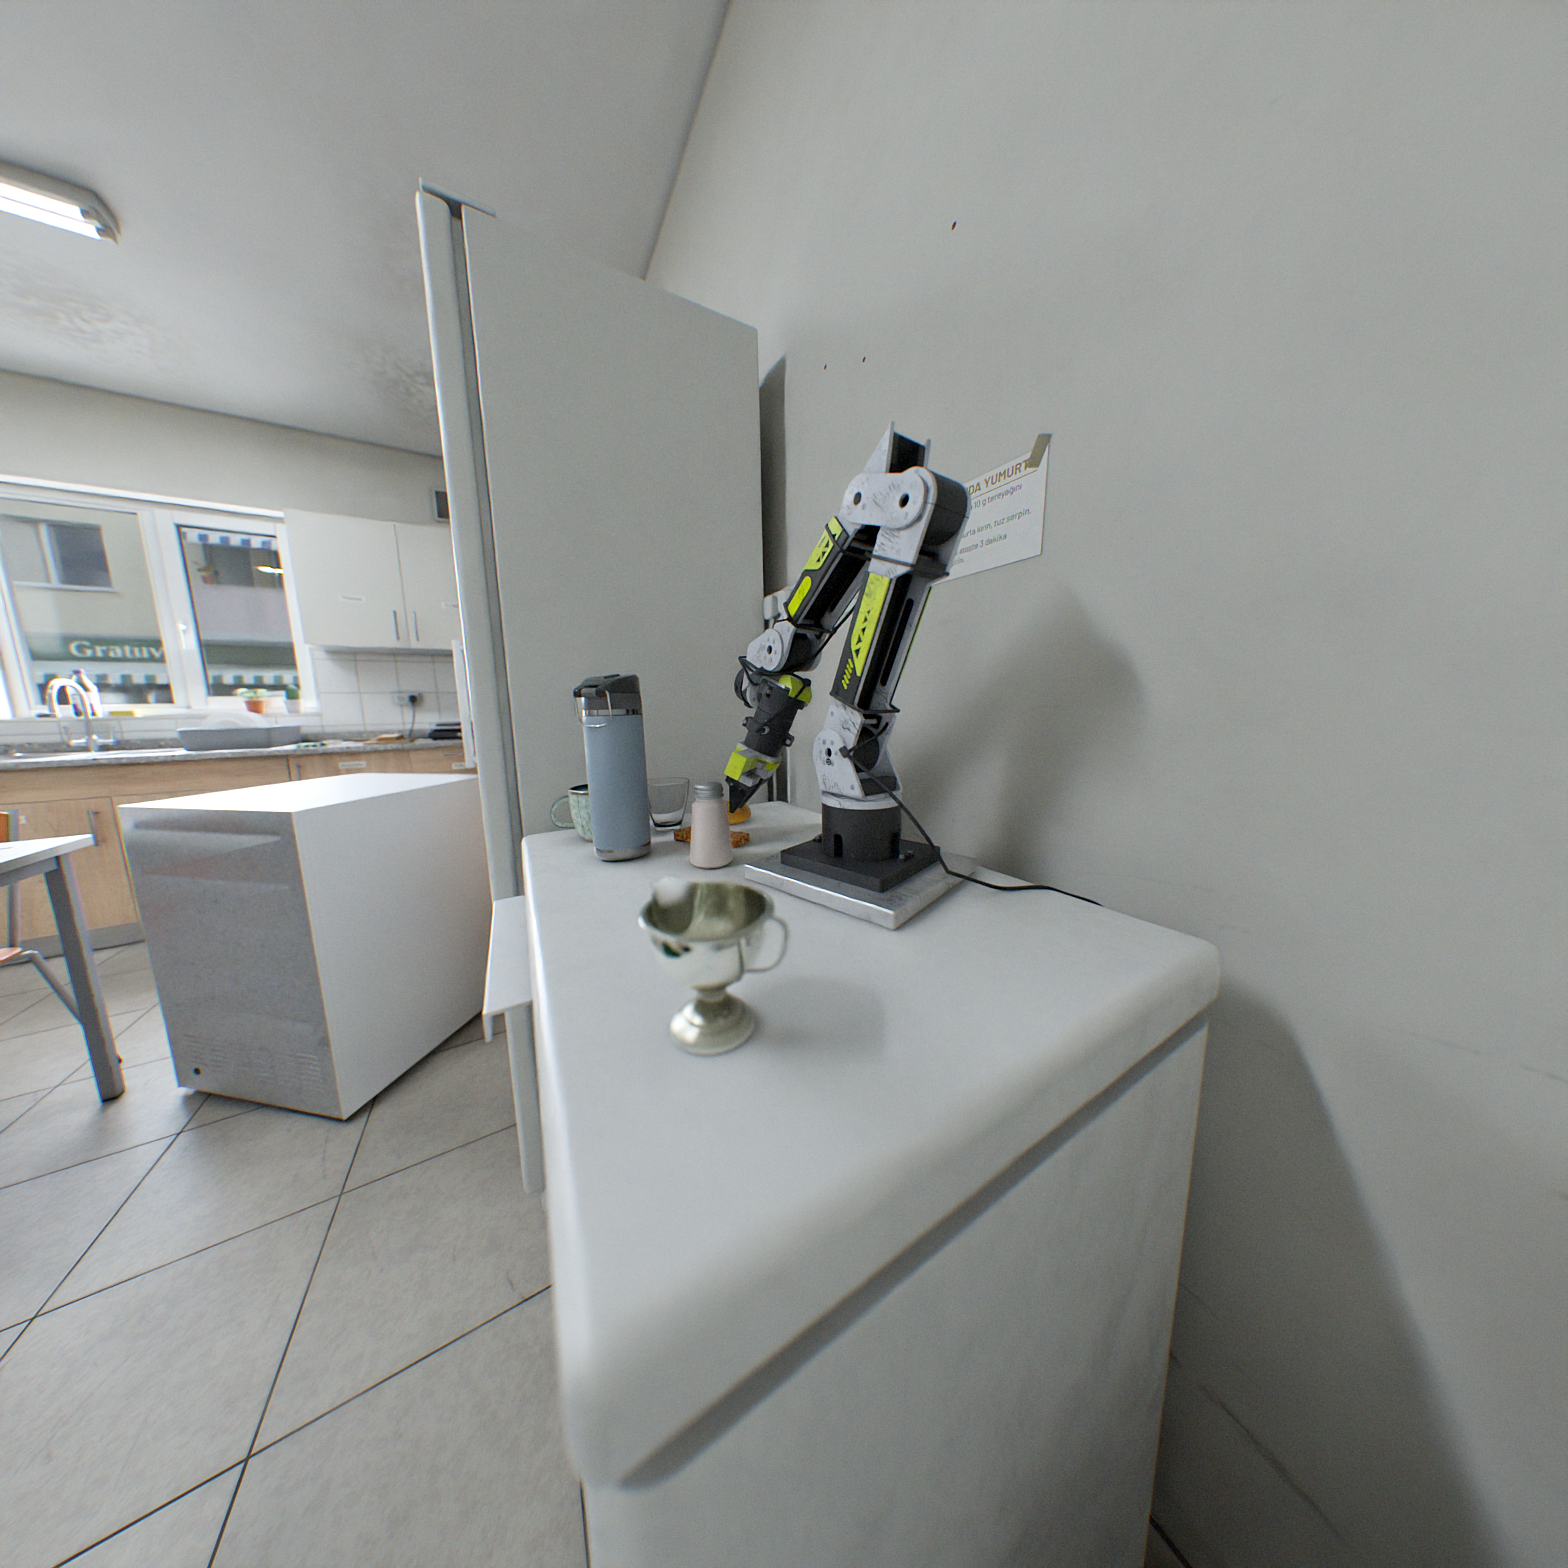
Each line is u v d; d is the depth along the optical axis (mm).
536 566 823
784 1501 194
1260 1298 450
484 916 1633
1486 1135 333
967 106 604
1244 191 397
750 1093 250
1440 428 325
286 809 1104
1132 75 455
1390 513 346
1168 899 487
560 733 872
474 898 1590
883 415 776
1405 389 336
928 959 376
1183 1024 365
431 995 1433
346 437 2744
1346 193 351
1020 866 630
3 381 2163
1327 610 377
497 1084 1324
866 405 808
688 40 1144
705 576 976
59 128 1287
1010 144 561
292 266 1696
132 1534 605
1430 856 344
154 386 2290
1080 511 529
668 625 949
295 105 1250
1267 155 384
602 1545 172
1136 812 506
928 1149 222
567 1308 165
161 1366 761
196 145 1332
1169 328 447
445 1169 1080
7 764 1916
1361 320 350
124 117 1267
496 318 757
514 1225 959
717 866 595
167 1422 701
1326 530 374
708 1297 168
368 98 1239
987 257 598
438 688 3093
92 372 2189
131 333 1973
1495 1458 342
